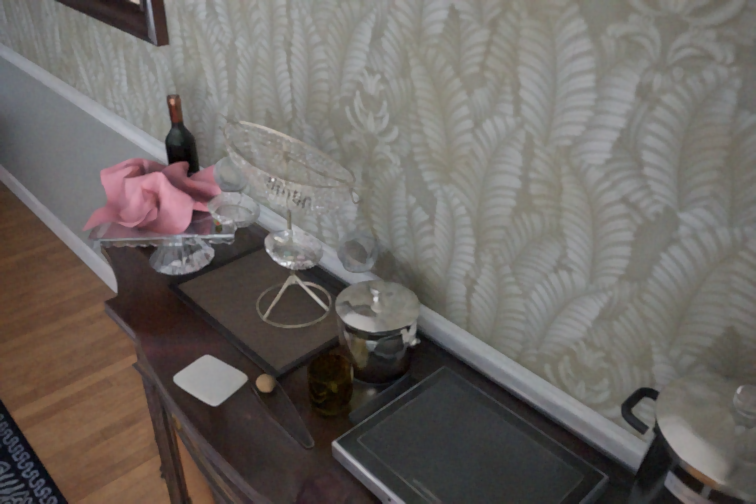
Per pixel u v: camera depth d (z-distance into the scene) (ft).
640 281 3.198
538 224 3.528
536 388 3.895
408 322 3.844
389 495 3.248
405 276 4.537
